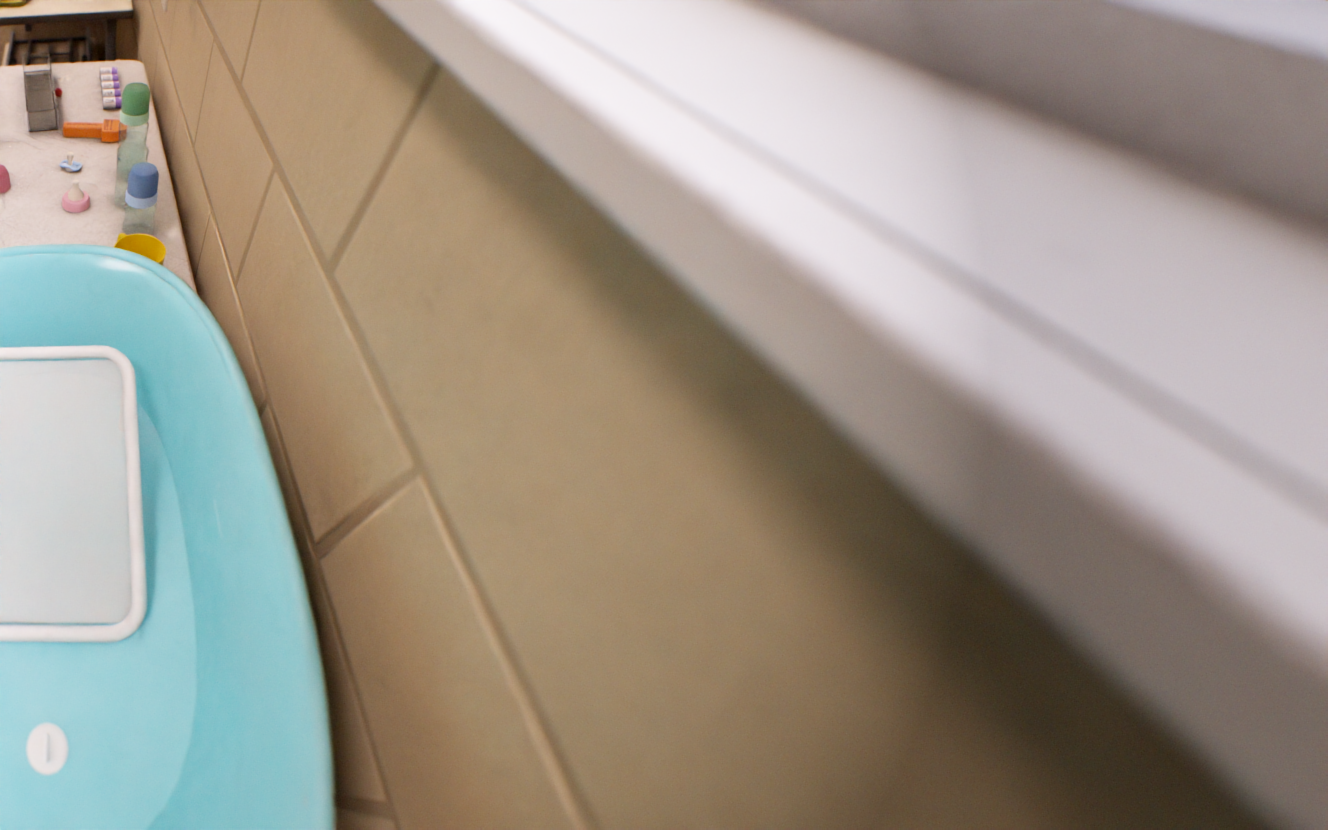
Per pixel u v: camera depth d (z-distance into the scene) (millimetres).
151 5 1515
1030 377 117
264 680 392
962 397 118
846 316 135
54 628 541
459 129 316
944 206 154
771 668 178
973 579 137
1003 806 134
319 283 501
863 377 133
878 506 153
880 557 153
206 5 897
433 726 348
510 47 239
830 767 164
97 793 468
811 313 142
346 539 458
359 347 435
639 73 214
